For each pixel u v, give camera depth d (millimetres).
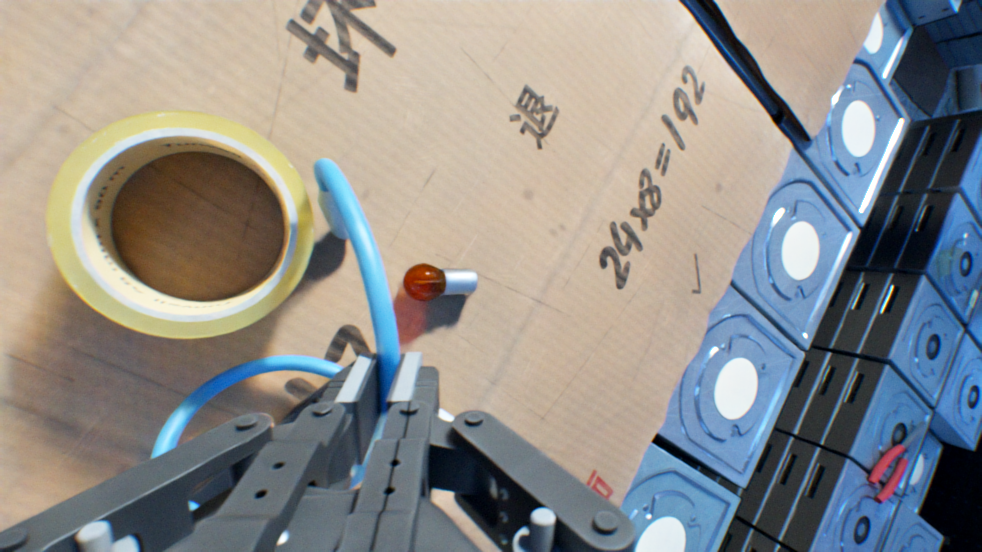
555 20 343
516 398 349
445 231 318
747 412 468
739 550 748
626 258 384
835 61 475
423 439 122
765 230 466
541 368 356
